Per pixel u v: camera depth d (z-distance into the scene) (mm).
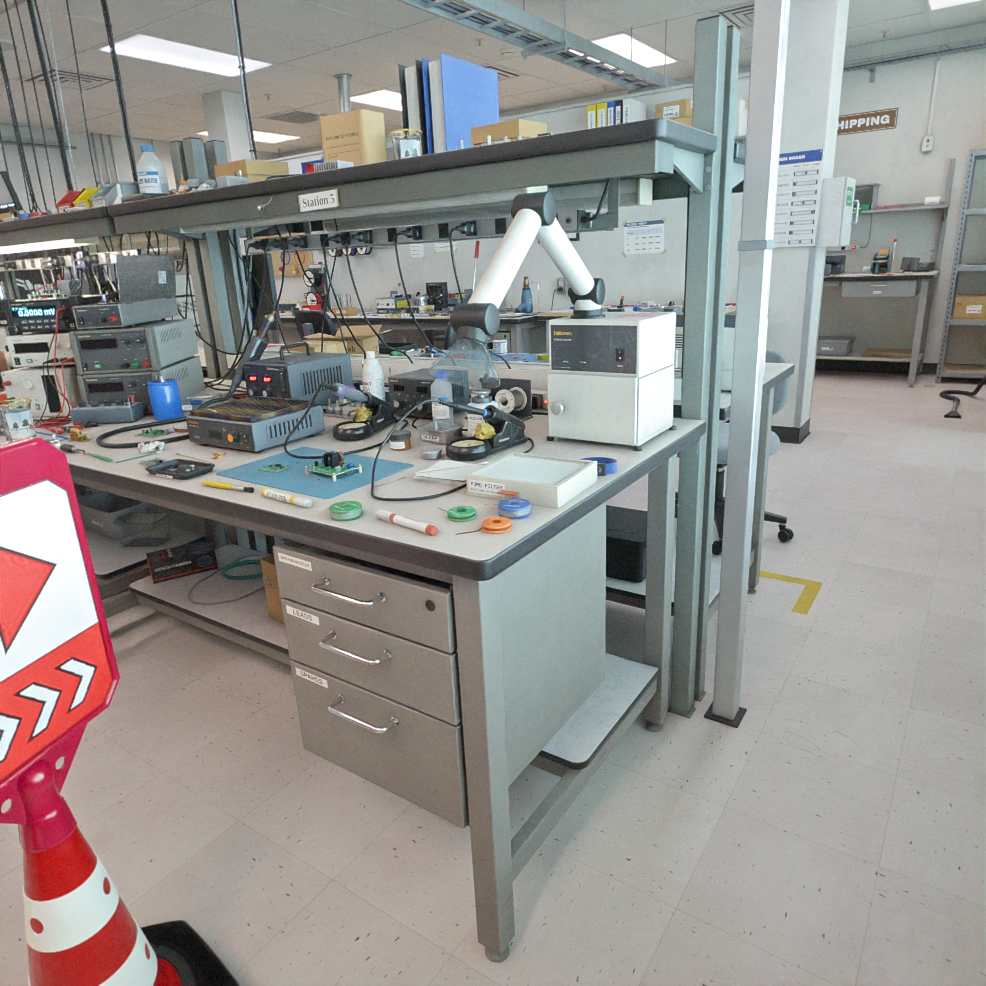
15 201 2661
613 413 1401
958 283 6059
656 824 1539
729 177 1557
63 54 5147
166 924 1287
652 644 1756
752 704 1924
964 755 1696
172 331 2102
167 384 1901
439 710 1129
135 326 2052
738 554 1713
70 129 7735
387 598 1124
